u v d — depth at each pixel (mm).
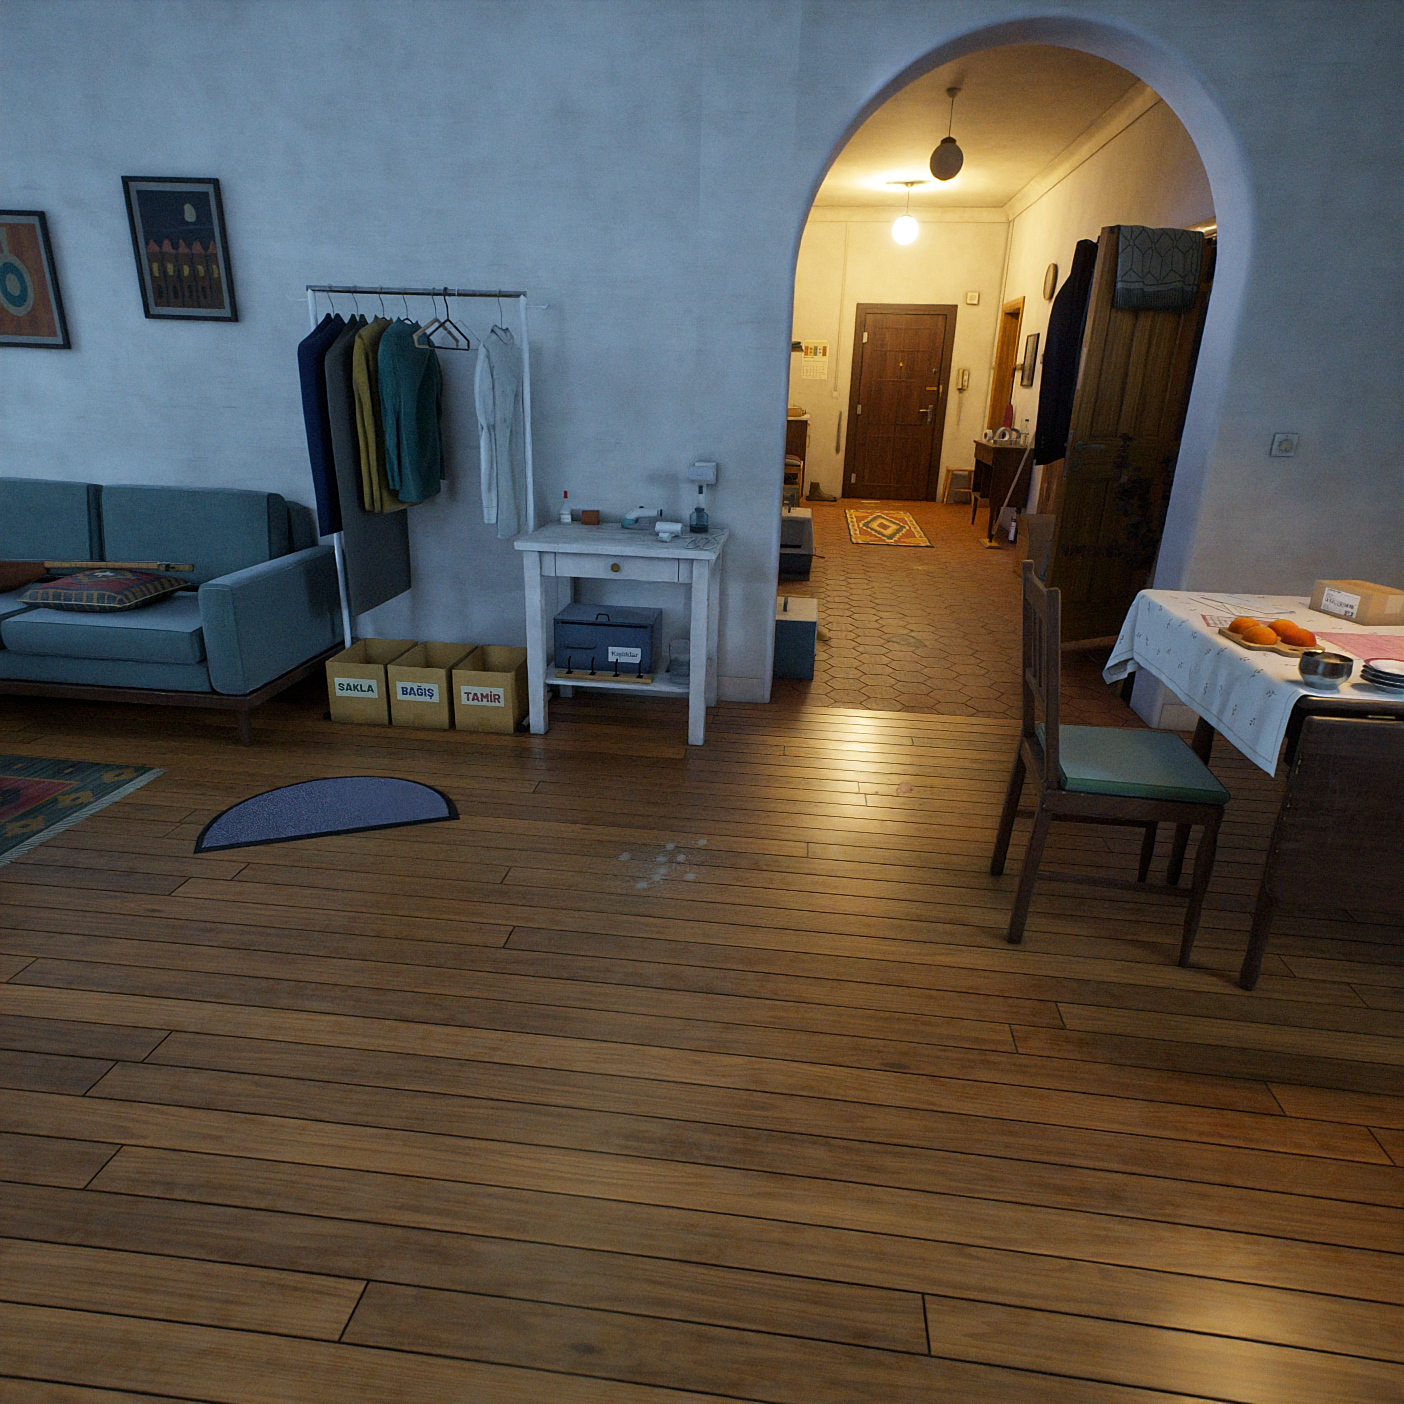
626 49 3354
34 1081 1853
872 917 2482
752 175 3433
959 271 10279
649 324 3640
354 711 3707
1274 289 3358
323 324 3437
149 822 2883
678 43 3329
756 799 3153
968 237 10164
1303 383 3443
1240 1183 1696
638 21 3323
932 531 8899
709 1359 1365
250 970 2198
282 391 3898
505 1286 1463
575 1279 1477
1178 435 5876
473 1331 1396
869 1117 1813
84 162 3701
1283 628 2359
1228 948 2398
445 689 3628
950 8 3204
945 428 10816
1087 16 3172
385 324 3438
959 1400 1324
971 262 10237
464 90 3458
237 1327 1396
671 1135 1756
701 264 3549
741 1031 2036
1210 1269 1532
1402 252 3280
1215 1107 1871
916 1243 1555
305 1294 1445
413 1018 2049
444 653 3968
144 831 2828
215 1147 1706
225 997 2103
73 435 4069
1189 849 2903
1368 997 2226
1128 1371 1371
